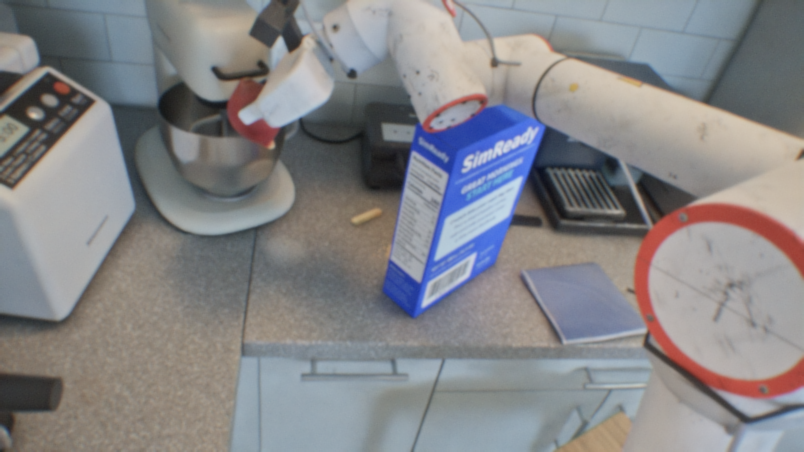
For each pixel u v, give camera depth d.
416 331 0.851
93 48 1.104
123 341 0.755
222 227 0.922
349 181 1.114
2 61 0.693
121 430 0.662
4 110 0.677
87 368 0.716
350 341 0.817
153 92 1.179
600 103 0.548
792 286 0.283
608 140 0.548
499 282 0.962
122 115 1.166
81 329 0.758
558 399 1.056
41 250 0.671
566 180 1.176
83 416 0.667
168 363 0.741
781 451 1.343
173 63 0.851
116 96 1.176
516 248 1.038
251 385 0.925
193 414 0.692
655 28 1.207
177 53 0.814
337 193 1.079
